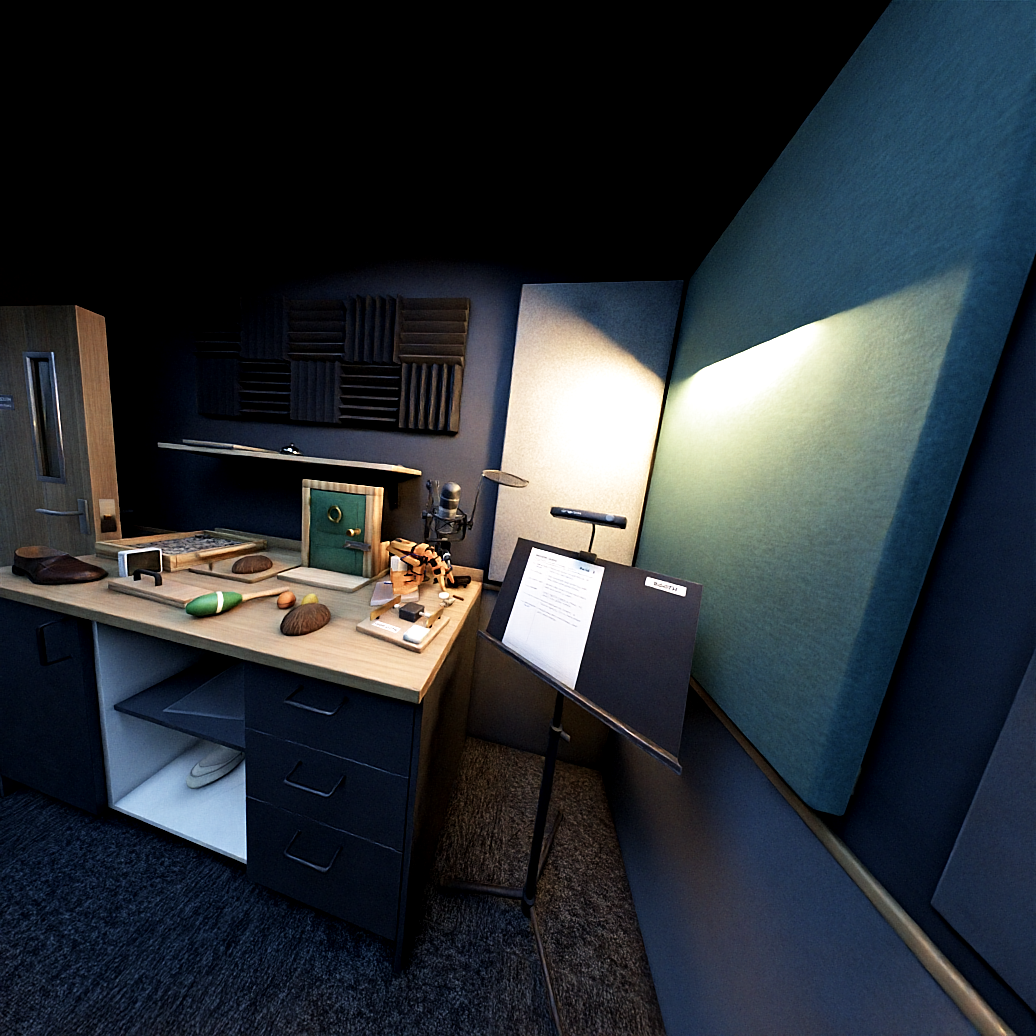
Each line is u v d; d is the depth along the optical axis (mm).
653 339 798
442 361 950
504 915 659
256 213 1008
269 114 721
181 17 577
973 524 250
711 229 770
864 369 310
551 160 755
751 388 477
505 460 918
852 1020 280
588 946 627
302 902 646
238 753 850
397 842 527
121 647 695
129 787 746
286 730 548
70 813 759
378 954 587
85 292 1246
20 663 689
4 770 760
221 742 636
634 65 577
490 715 1094
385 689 468
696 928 492
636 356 811
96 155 867
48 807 766
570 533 906
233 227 1073
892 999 255
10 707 720
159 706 705
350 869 558
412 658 536
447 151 759
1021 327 238
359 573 894
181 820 702
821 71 476
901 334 281
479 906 669
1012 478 233
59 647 652
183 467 1256
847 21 439
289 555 1090
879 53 338
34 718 705
